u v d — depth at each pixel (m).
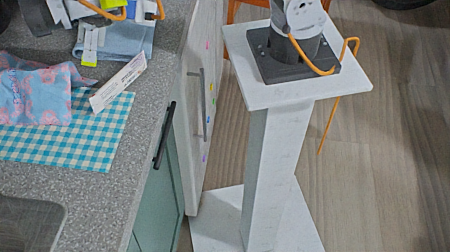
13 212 0.589
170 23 0.869
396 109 1.882
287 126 0.848
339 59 0.716
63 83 0.688
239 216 1.537
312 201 1.588
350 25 2.279
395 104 1.901
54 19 0.476
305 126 0.862
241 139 1.784
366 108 1.888
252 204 1.142
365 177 1.654
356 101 1.917
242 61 0.737
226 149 1.751
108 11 0.503
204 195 1.595
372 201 1.585
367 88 0.693
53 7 0.465
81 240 0.563
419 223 1.526
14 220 0.581
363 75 0.709
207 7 1.203
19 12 0.898
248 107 0.668
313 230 1.499
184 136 1.095
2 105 0.666
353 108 1.890
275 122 0.827
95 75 0.770
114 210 0.591
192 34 0.984
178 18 0.880
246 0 1.873
